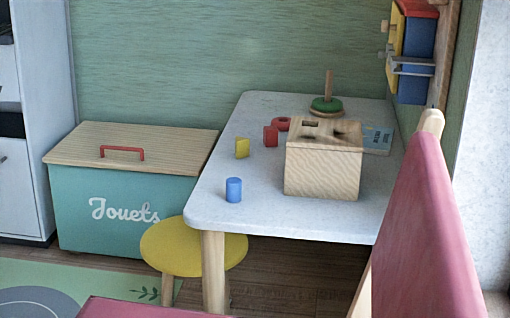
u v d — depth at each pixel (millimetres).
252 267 1790
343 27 1717
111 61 1855
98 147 1710
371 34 1714
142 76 1864
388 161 1346
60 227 1745
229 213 1107
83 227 1732
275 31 1748
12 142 1645
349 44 1736
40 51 1650
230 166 1297
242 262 1813
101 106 1927
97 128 1847
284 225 1073
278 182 1232
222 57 1804
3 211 1755
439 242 461
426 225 499
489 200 880
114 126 1866
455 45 921
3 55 1536
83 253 1822
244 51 1787
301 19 1723
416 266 494
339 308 1618
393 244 623
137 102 1904
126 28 1803
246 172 1271
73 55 1863
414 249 518
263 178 1247
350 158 1126
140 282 1696
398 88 1082
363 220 1097
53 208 1825
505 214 887
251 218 1093
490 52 787
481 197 880
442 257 441
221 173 1263
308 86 1808
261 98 1731
